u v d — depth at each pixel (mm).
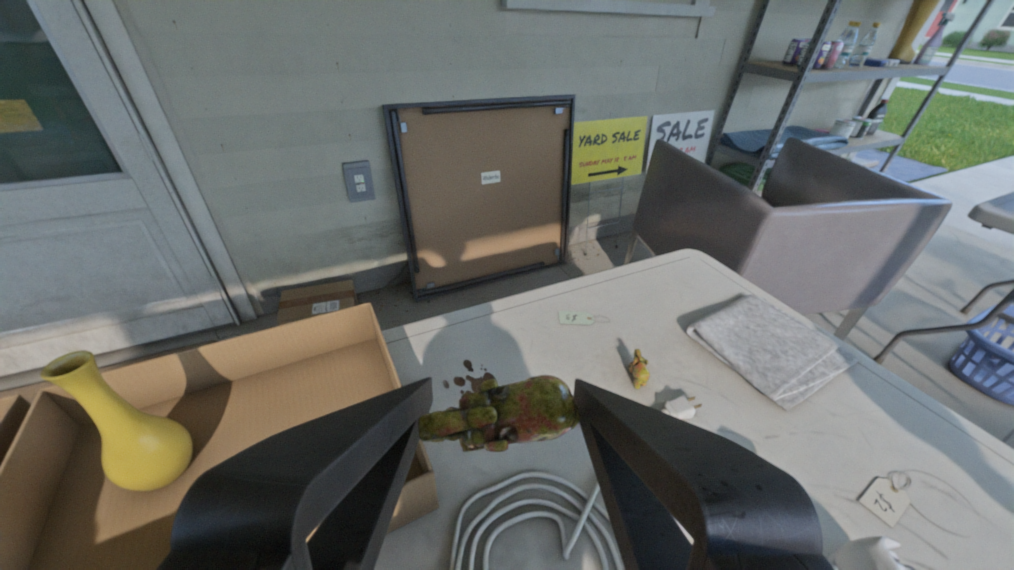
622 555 98
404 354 584
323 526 95
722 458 76
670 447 81
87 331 1399
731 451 79
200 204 1353
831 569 61
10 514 348
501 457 462
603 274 779
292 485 65
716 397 549
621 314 683
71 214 1200
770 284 1261
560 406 117
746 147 2238
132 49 1078
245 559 61
